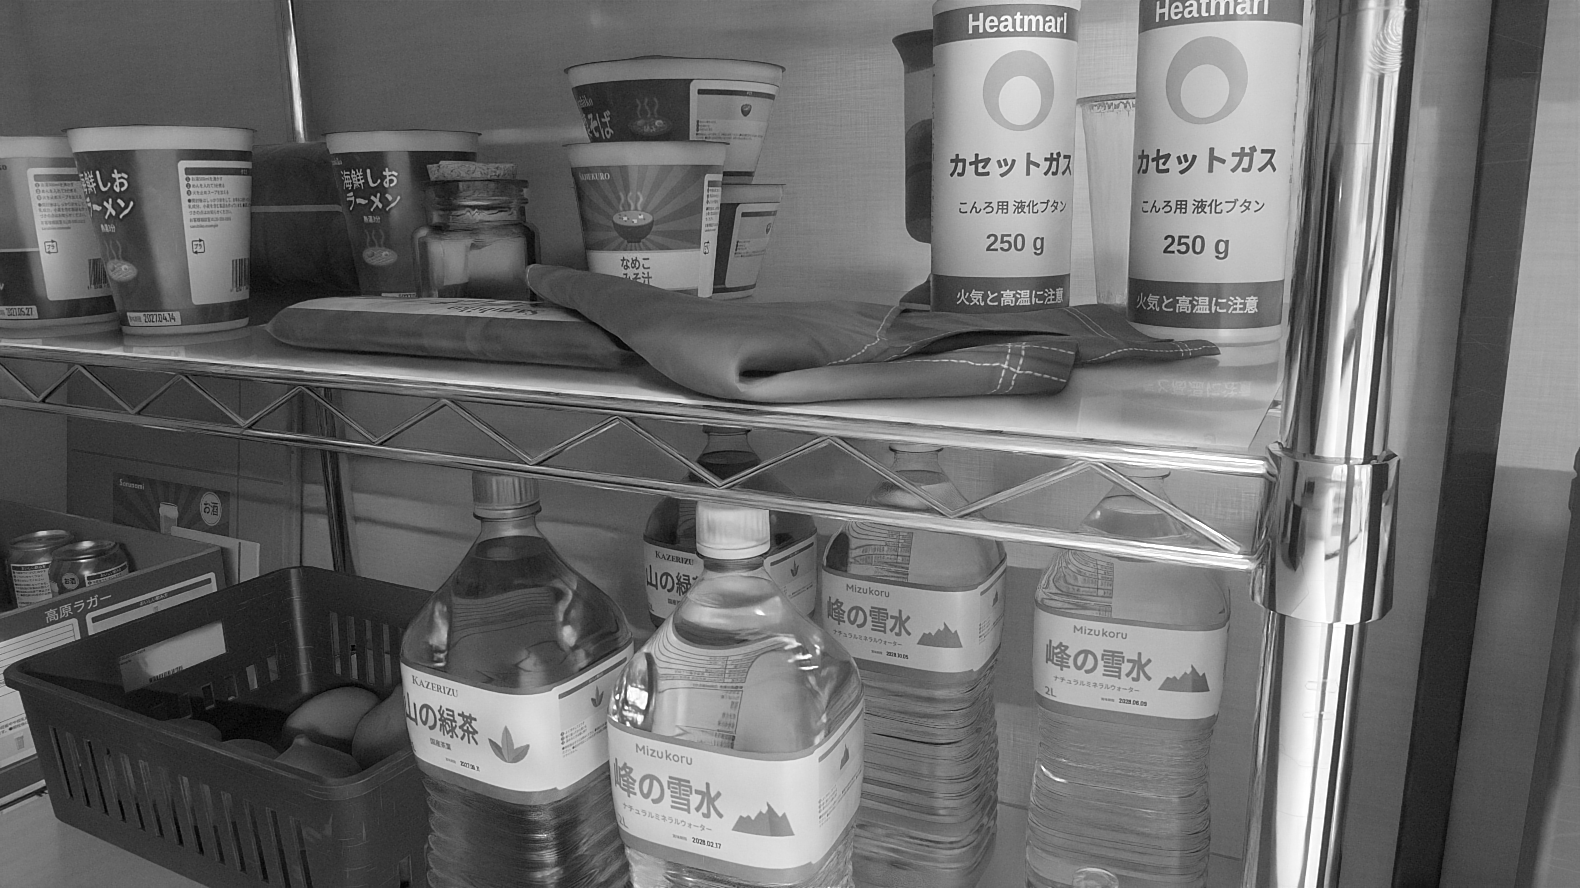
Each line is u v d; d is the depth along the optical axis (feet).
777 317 1.265
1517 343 2.041
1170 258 1.543
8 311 2.020
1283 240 1.541
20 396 4.078
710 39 2.689
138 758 2.331
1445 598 2.092
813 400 1.156
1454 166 2.031
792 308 1.376
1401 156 0.819
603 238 1.828
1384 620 2.245
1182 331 1.551
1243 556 0.949
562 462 3.175
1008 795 2.725
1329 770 0.925
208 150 1.829
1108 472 0.990
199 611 2.951
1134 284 1.611
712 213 1.870
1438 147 2.037
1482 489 2.027
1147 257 1.575
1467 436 2.021
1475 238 1.954
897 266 2.583
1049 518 2.534
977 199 1.648
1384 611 0.890
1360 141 0.816
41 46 3.934
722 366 1.152
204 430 1.578
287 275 2.662
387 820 2.120
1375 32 0.798
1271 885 0.962
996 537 1.050
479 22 3.000
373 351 1.573
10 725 2.844
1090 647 1.970
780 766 1.494
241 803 2.183
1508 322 1.956
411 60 3.138
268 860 2.191
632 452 3.051
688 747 1.533
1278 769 0.940
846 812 1.639
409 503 3.504
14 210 1.958
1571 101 1.928
